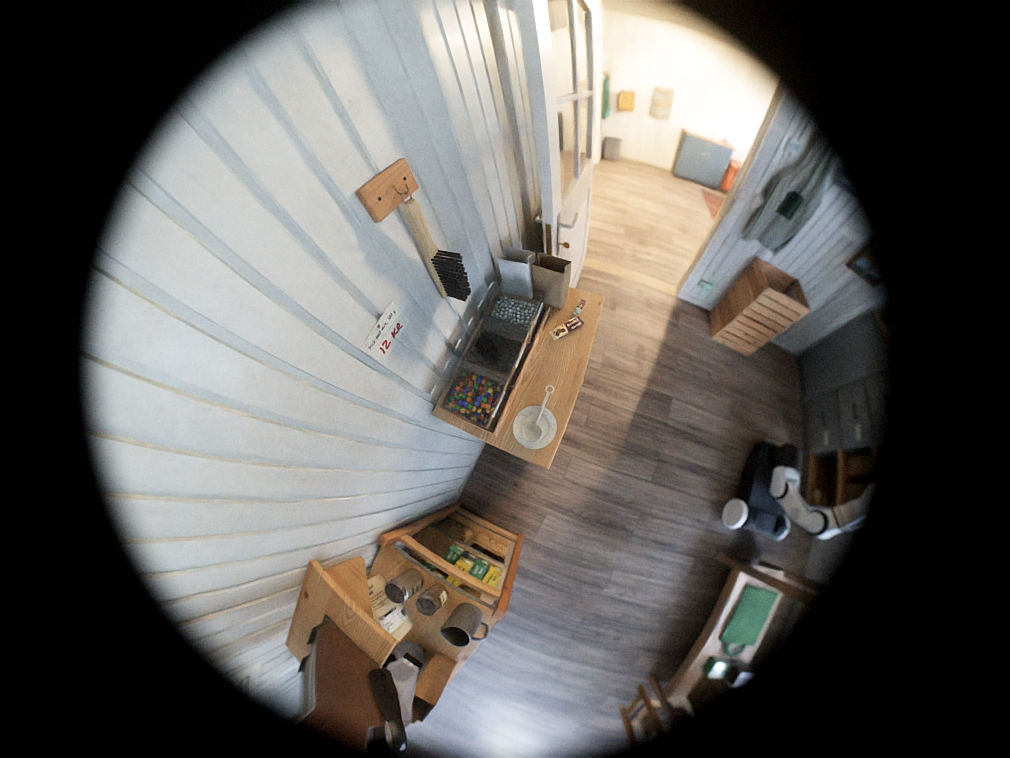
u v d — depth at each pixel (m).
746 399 1.058
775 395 0.958
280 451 0.265
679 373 1.317
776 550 0.505
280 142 0.122
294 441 0.291
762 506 0.630
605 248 1.929
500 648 0.799
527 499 1.265
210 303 0.133
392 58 0.144
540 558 1.078
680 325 1.449
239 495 0.194
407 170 0.295
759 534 0.632
